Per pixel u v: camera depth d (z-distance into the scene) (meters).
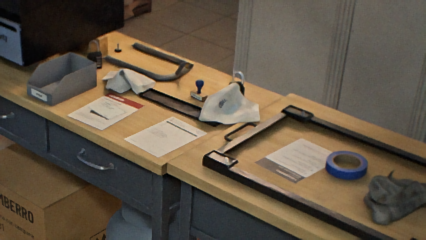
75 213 3.145
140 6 5.547
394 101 3.684
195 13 5.604
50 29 2.788
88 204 3.179
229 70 4.899
